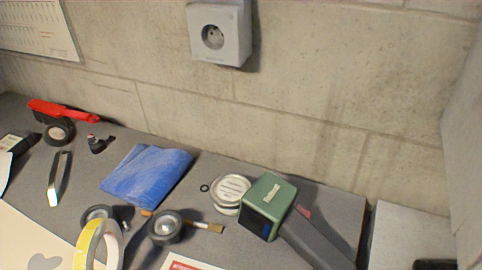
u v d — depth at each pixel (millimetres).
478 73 293
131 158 641
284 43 443
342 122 483
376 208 532
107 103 741
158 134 727
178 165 594
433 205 503
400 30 363
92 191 586
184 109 630
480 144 254
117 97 707
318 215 524
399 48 377
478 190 236
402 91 409
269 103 523
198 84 568
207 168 627
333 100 466
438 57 361
